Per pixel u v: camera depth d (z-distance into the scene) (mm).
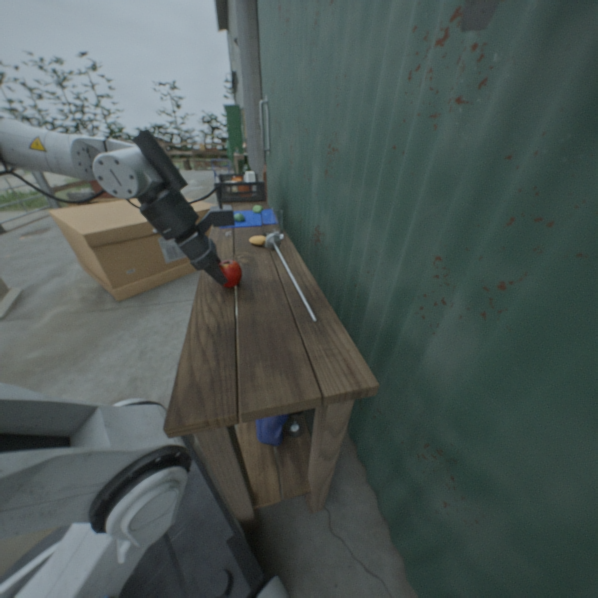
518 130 270
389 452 636
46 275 2122
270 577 648
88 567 374
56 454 258
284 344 407
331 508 771
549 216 253
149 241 1791
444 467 453
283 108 1344
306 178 1088
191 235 465
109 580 416
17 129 351
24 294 1853
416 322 466
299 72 991
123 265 1723
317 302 517
